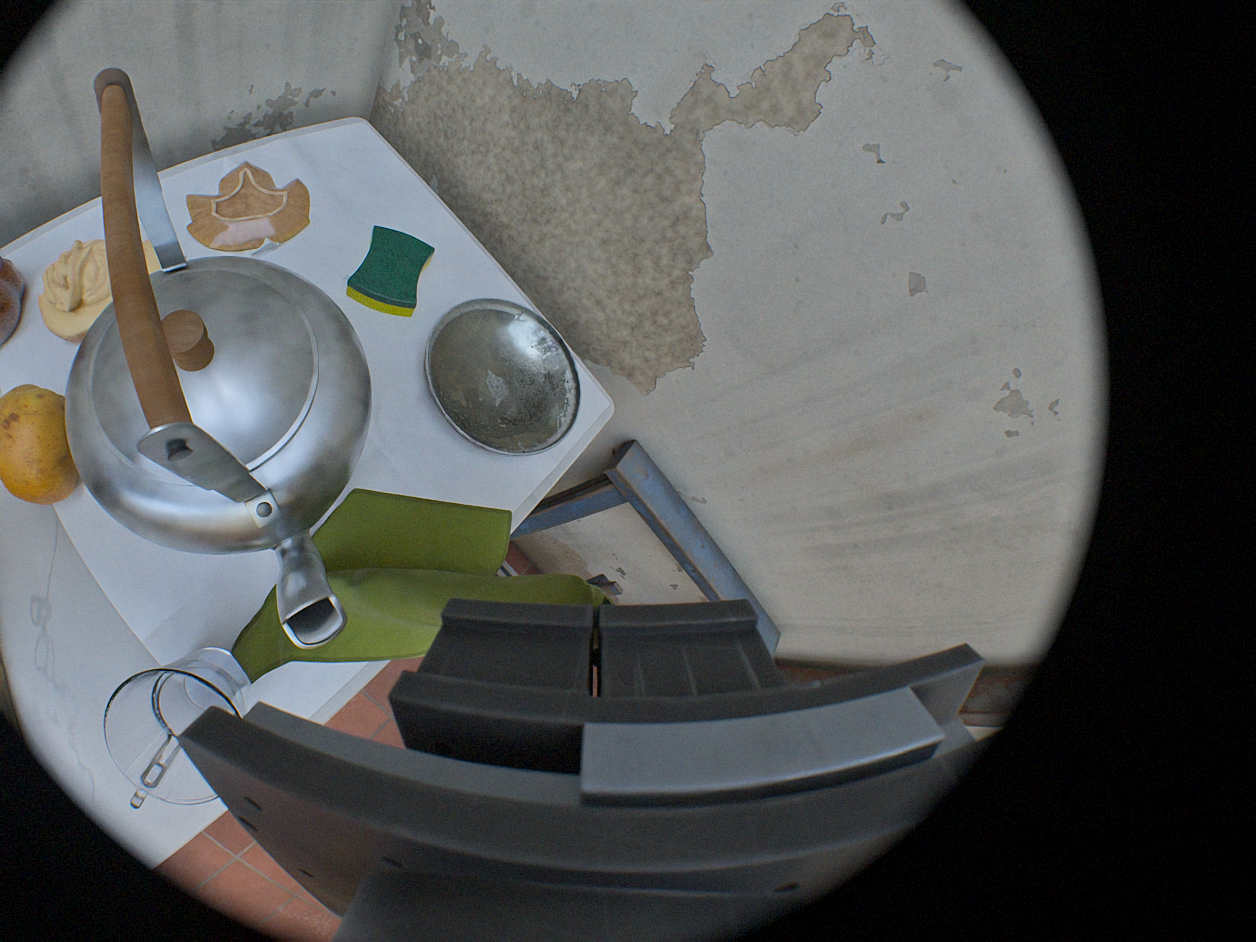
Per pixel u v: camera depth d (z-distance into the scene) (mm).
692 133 277
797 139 226
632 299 418
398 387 351
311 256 356
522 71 333
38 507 179
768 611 543
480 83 370
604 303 446
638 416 512
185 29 220
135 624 190
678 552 516
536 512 663
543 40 299
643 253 377
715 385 405
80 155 233
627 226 371
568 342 522
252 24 264
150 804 137
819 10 159
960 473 246
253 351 175
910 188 188
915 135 166
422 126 459
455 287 421
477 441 345
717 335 372
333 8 308
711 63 232
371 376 344
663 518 510
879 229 219
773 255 291
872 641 411
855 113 187
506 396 399
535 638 54
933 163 167
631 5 236
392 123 488
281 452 185
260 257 330
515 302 409
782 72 204
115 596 190
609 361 493
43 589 162
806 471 376
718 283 341
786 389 348
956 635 298
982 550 247
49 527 179
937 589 304
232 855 472
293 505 187
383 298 348
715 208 303
